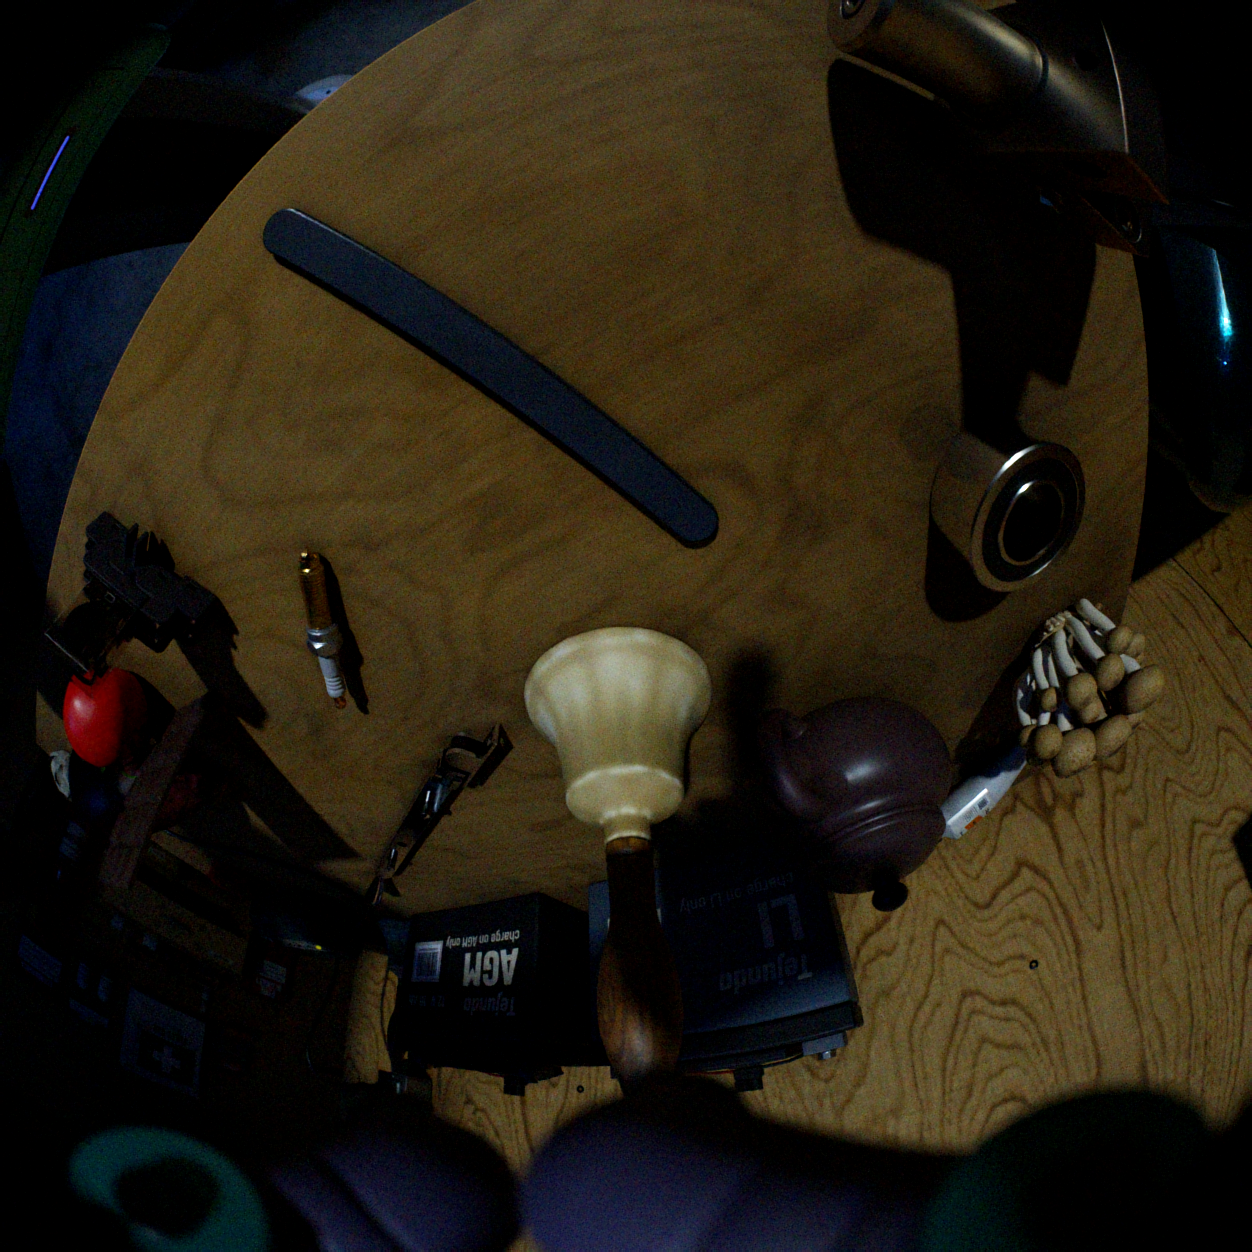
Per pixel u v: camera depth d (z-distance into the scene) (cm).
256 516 14.7
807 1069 26.8
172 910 127.1
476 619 18.5
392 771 25.1
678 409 13.7
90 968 84.0
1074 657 18.5
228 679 20.1
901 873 17.5
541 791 26.5
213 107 14.9
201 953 128.9
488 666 20.1
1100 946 19.4
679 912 30.7
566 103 7.3
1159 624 29.6
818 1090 25.0
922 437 14.1
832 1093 24.3
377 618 18.2
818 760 18.8
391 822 29.1
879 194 8.8
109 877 12.5
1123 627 14.8
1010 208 7.8
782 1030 21.9
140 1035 85.2
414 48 5.2
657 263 10.8
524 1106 33.4
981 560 14.1
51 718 22.6
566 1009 31.7
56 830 102.9
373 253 9.5
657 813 17.2
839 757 18.3
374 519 15.4
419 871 34.5
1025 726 18.7
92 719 15.1
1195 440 14.2
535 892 37.1
